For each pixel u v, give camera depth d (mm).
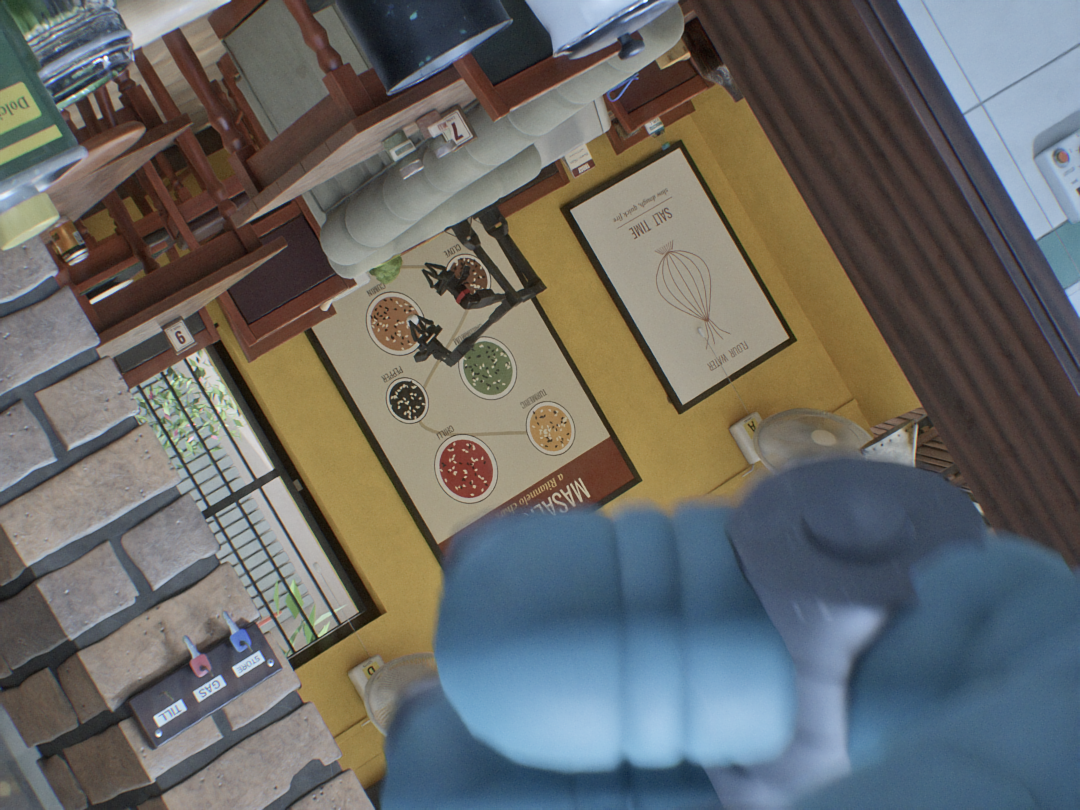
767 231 13409
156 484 3722
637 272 13109
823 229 4632
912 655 167
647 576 172
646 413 12990
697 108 13386
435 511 12404
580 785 184
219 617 3715
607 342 12985
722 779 184
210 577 3727
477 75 6484
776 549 172
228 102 11057
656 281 13142
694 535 174
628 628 171
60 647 3671
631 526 175
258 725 3715
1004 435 4536
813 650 170
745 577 171
